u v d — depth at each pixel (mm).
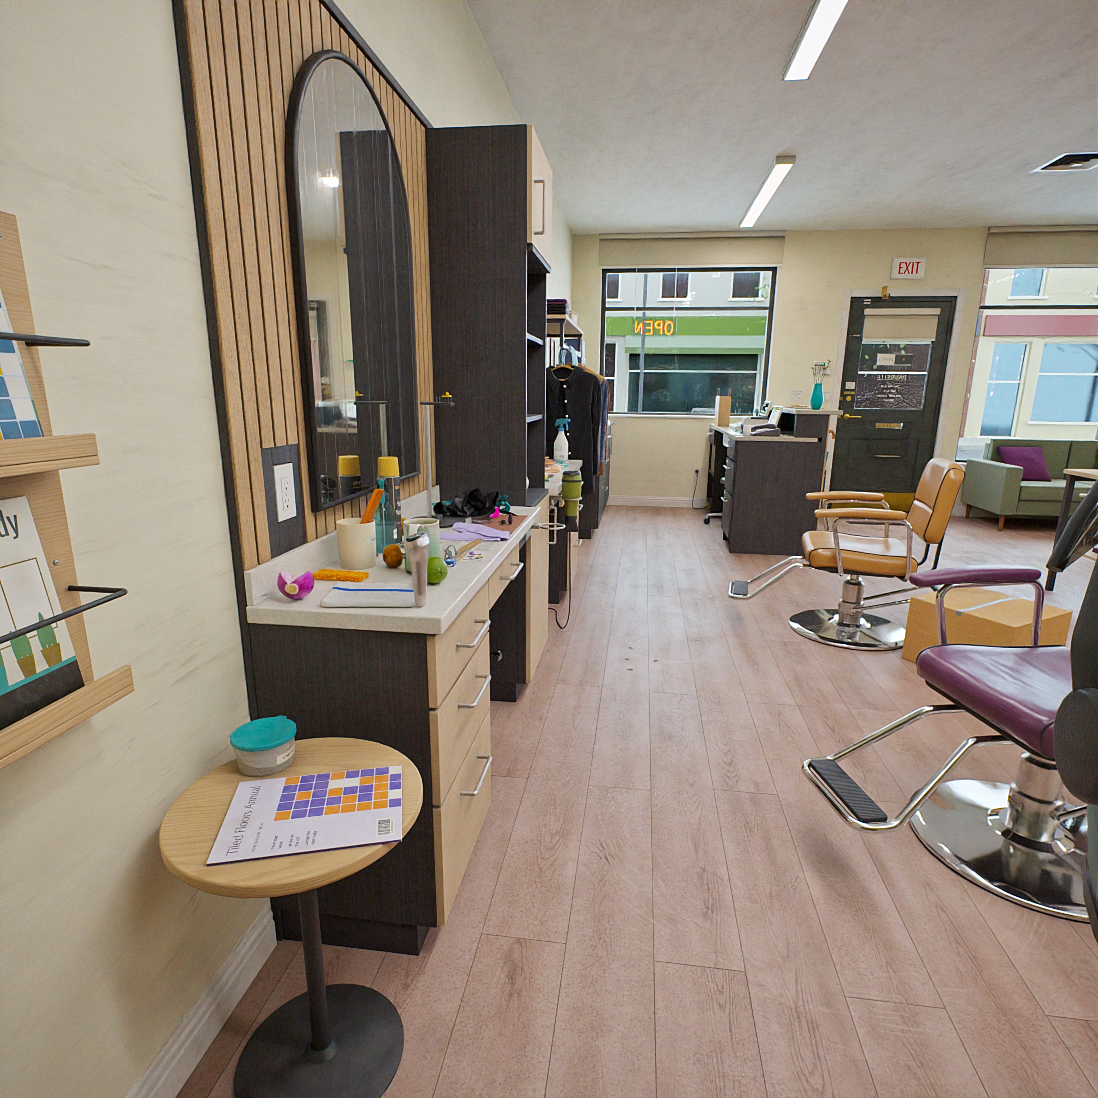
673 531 5997
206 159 1135
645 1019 1335
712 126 3961
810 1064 1250
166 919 1156
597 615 3732
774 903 1642
